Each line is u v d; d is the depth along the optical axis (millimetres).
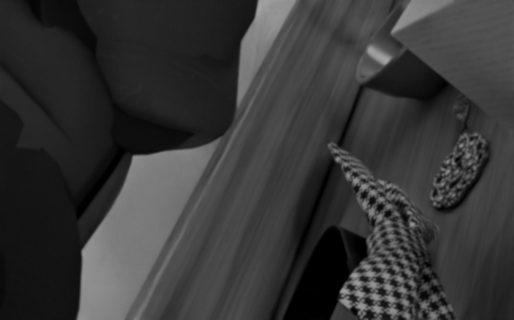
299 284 364
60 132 53
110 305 458
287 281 483
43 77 52
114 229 483
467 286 304
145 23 57
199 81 61
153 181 515
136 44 58
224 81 65
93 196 57
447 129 416
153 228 498
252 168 509
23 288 50
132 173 510
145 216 499
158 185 516
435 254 342
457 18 261
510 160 336
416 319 250
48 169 52
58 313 53
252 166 510
